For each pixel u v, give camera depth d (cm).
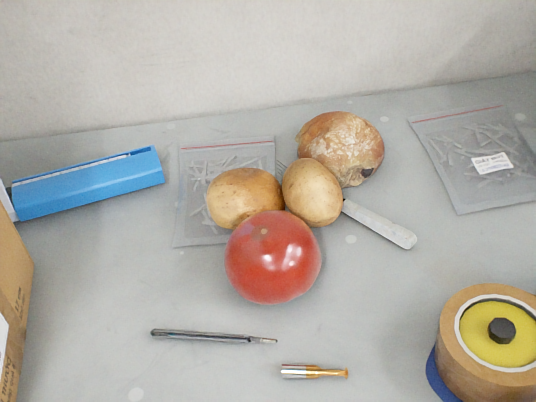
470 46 88.6
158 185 80.2
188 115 91.3
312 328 65.0
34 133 90.7
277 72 87.9
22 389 63.0
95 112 89.3
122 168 78.2
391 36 86.1
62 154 85.2
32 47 81.7
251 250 63.0
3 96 86.1
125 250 73.6
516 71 92.5
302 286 64.3
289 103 91.7
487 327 58.3
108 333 66.4
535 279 67.1
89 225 76.5
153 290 69.5
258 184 69.6
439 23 85.6
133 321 67.1
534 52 90.6
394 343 63.2
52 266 72.8
